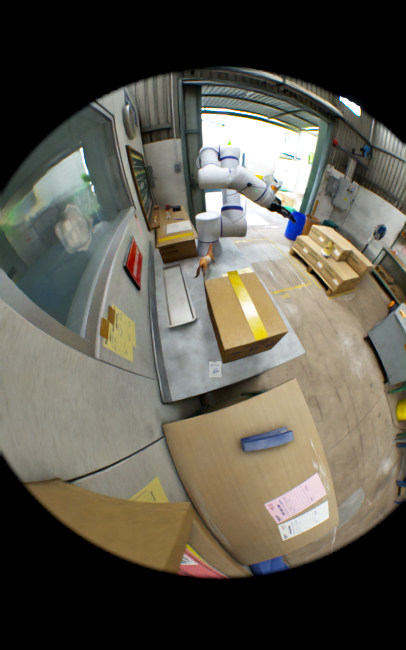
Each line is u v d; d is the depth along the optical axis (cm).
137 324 46.4
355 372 132.3
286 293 192.1
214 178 42.0
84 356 18.0
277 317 49.4
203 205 221.1
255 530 14.0
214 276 87.5
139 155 67.4
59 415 8.6
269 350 63.9
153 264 91.8
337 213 260.3
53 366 10.7
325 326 165.7
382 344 120.9
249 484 26.4
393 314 99.1
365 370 131.8
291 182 385.9
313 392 126.2
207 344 65.5
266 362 61.2
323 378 132.8
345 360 141.3
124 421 21.8
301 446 31.8
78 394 13.7
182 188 165.2
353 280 172.0
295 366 141.4
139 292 56.0
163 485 19.5
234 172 34.7
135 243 57.2
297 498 20.9
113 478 10.2
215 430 36.0
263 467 29.4
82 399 14.1
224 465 30.3
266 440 30.3
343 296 194.2
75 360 15.5
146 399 35.1
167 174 137.1
